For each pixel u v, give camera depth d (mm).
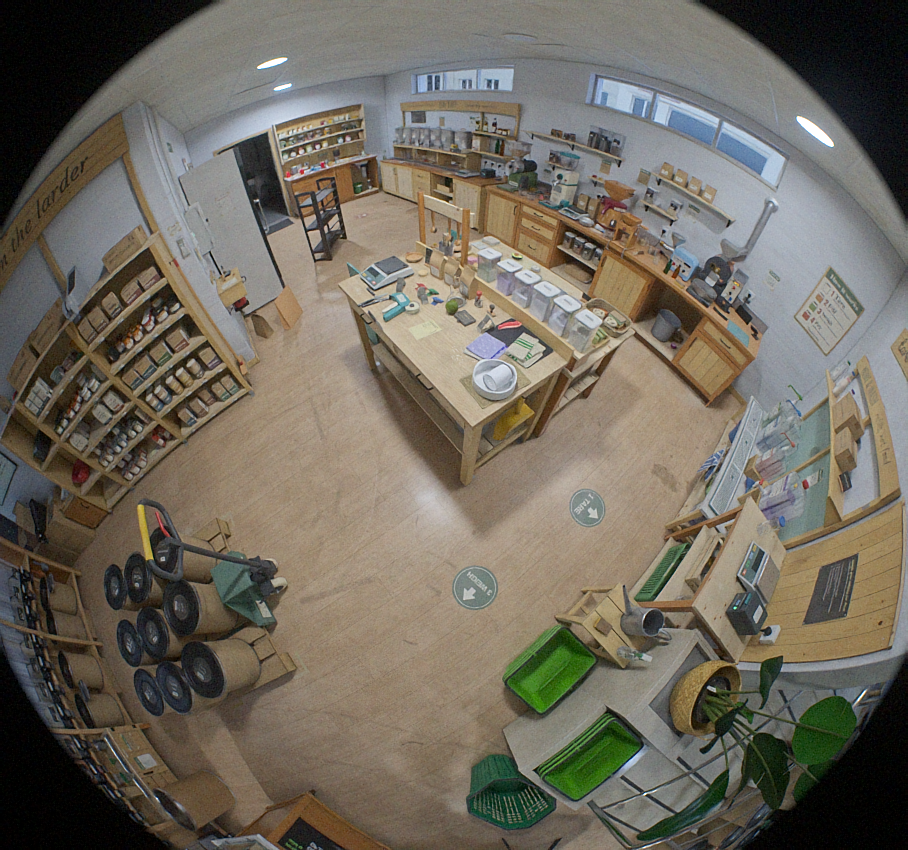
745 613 733
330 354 2603
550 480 2073
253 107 2149
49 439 890
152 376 1514
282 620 1556
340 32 581
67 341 838
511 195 2808
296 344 2678
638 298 2473
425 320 1555
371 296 1665
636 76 1015
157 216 969
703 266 2100
